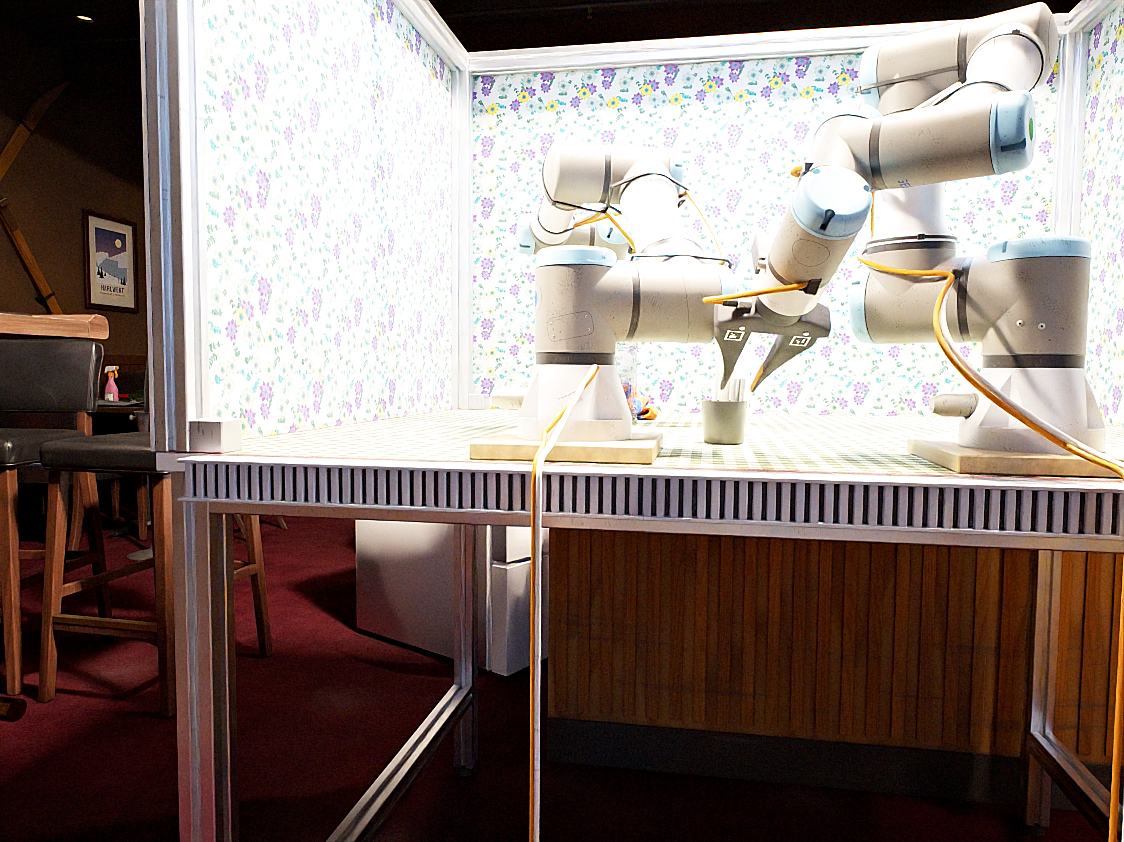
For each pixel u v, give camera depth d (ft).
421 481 2.479
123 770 6.065
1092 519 2.137
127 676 7.911
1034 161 5.226
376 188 4.515
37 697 7.390
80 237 17.487
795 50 5.335
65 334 5.489
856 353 5.499
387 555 8.855
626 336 2.780
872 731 5.820
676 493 2.334
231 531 2.899
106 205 18.228
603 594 6.105
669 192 3.164
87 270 17.603
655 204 3.074
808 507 2.278
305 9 3.695
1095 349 4.850
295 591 10.983
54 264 16.802
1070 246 2.381
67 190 17.107
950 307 2.567
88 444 7.103
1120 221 4.583
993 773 5.693
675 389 5.737
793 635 5.876
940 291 2.581
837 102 5.422
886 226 2.716
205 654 2.797
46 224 16.579
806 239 2.126
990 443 2.461
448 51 5.401
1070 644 5.570
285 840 5.182
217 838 2.850
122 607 10.184
